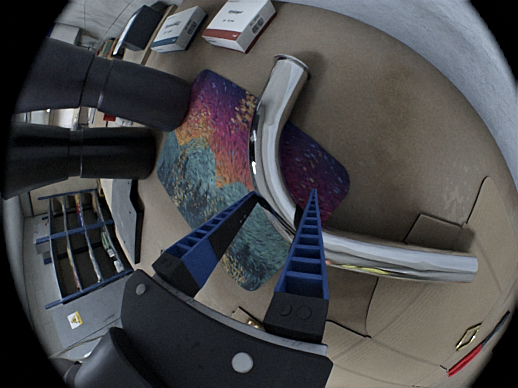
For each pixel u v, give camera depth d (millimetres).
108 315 863
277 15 130
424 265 82
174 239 228
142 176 220
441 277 73
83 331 477
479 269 65
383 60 101
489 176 59
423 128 97
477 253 69
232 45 140
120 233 310
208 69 172
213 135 175
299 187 147
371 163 122
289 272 59
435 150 94
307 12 117
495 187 53
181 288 70
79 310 593
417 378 89
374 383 125
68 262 969
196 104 181
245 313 189
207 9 163
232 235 114
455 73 56
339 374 148
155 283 54
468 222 78
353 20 101
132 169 192
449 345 71
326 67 124
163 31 168
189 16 143
